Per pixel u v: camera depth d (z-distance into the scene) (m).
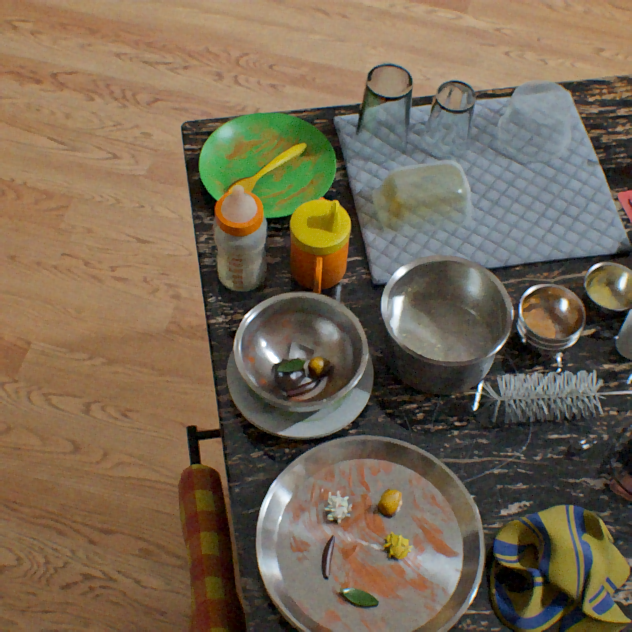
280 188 1.406
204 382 2.292
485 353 1.183
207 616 1.204
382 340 1.287
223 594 1.225
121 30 2.865
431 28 2.900
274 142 1.449
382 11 2.931
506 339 1.293
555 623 1.107
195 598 1.234
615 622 1.103
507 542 1.129
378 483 1.173
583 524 1.123
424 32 2.891
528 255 1.350
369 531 1.143
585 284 1.297
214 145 1.426
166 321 2.372
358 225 1.380
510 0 2.969
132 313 2.381
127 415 2.244
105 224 2.513
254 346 1.236
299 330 1.259
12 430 2.219
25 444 2.202
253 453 1.202
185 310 2.389
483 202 1.400
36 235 2.490
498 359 1.277
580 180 1.419
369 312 1.308
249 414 1.205
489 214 1.389
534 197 1.406
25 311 2.377
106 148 2.639
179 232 2.506
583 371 1.230
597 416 1.239
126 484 2.160
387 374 1.262
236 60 2.815
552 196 1.407
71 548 2.085
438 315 1.304
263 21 2.898
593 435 1.226
